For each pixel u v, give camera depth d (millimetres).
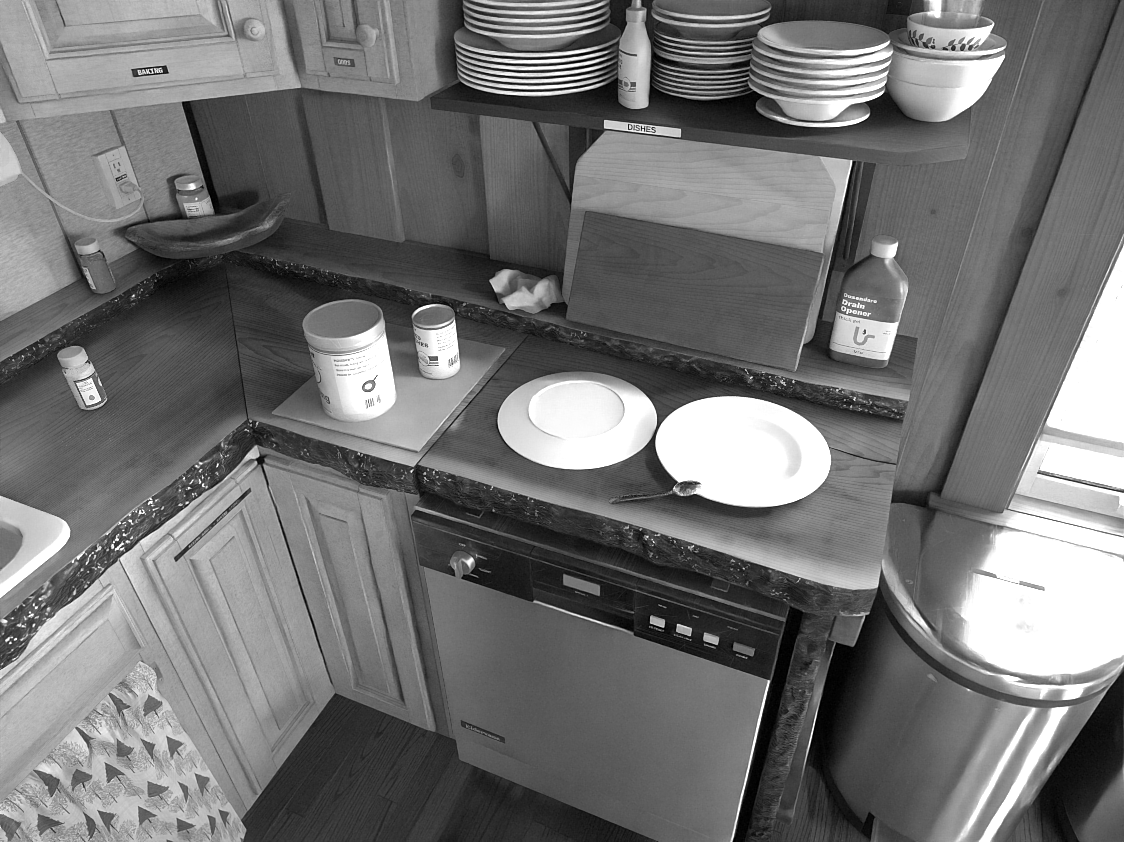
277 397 1428
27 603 1068
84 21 1163
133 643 1253
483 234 1756
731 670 1211
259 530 1465
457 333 1593
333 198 1840
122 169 1719
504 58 1205
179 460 1294
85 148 1659
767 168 1366
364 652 1681
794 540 1137
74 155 1640
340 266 1743
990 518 1612
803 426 1308
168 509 1253
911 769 1518
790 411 1338
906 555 1482
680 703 1310
